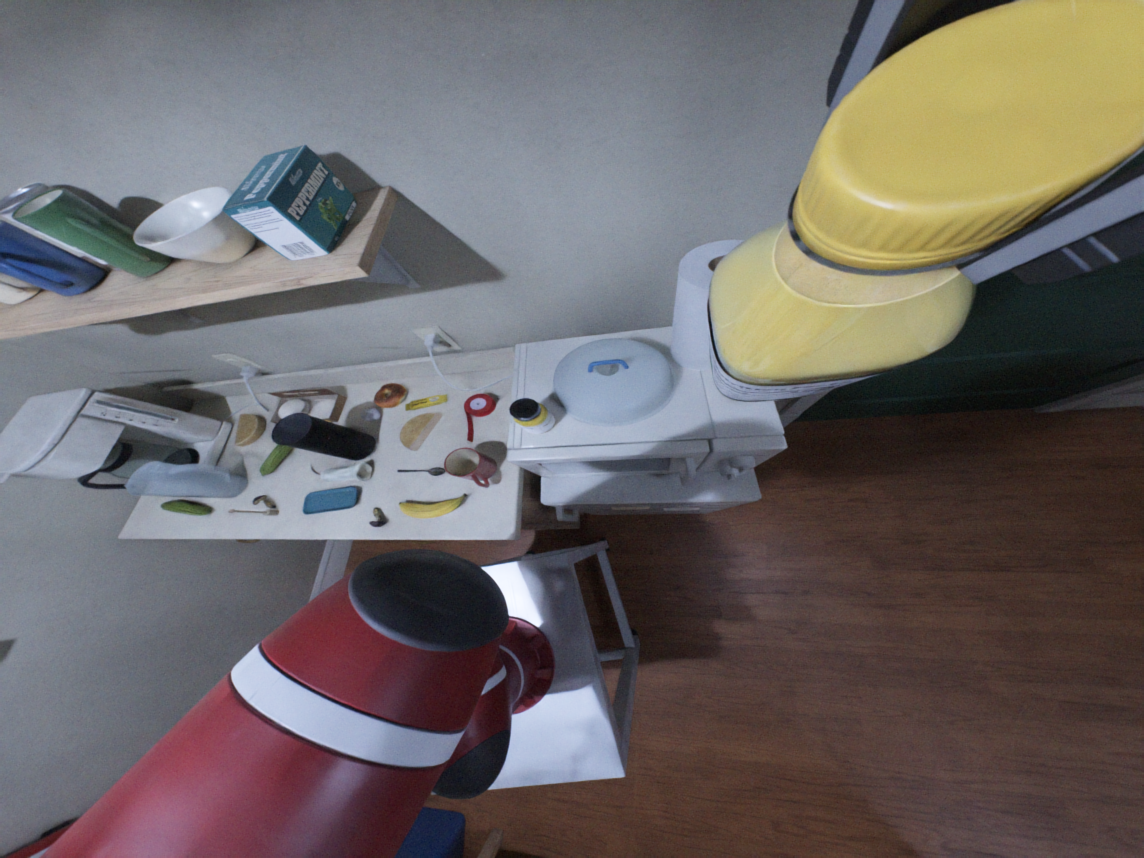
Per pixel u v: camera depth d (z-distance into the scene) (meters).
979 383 1.182
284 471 0.961
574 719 0.648
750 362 0.125
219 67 0.354
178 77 0.362
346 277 0.417
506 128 0.409
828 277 0.090
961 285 0.086
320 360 0.972
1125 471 1.260
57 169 0.453
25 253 0.463
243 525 0.907
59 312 0.510
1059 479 1.290
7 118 0.397
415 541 0.912
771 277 0.097
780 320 0.103
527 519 0.865
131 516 1.005
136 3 0.311
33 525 0.880
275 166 0.389
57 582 0.906
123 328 0.812
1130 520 1.197
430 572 0.168
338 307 0.739
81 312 0.494
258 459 1.002
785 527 1.406
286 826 0.100
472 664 0.150
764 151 0.436
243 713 0.116
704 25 0.326
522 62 0.351
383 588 0.151
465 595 0.163
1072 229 0.052
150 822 0.098
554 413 0.637
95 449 0.799
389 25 0.325
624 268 0.632
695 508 1.027
